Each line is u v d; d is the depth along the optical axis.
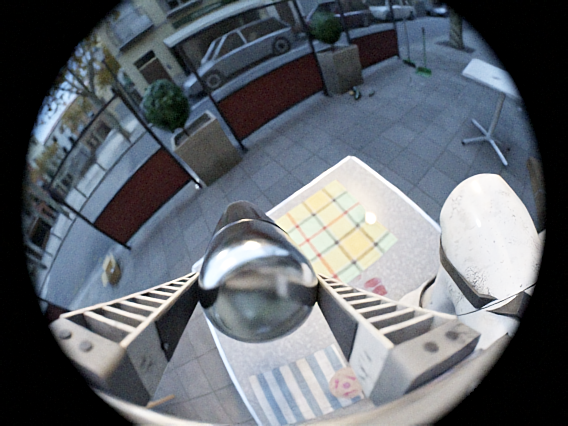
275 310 0.081
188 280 0.091
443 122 1.499
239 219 0.131
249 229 0.100
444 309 0.165
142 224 2.069
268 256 0.082
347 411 0.274
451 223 0.141
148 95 1.258
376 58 2.373
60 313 1.642
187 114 1.614
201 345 1.170
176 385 0.994
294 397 0.334
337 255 0.517
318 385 0.339
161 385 1.006
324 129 1.996
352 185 0.621
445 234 0.152
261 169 1.969
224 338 0.481
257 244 0.085
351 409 0.274
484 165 1.094
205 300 0.078
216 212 1.861
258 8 1.277
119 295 1.753
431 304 0.182
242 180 1.980
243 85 1.810
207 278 0.079
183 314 0.070
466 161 1.195
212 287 0.077
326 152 1.792
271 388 0.363
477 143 1.219
